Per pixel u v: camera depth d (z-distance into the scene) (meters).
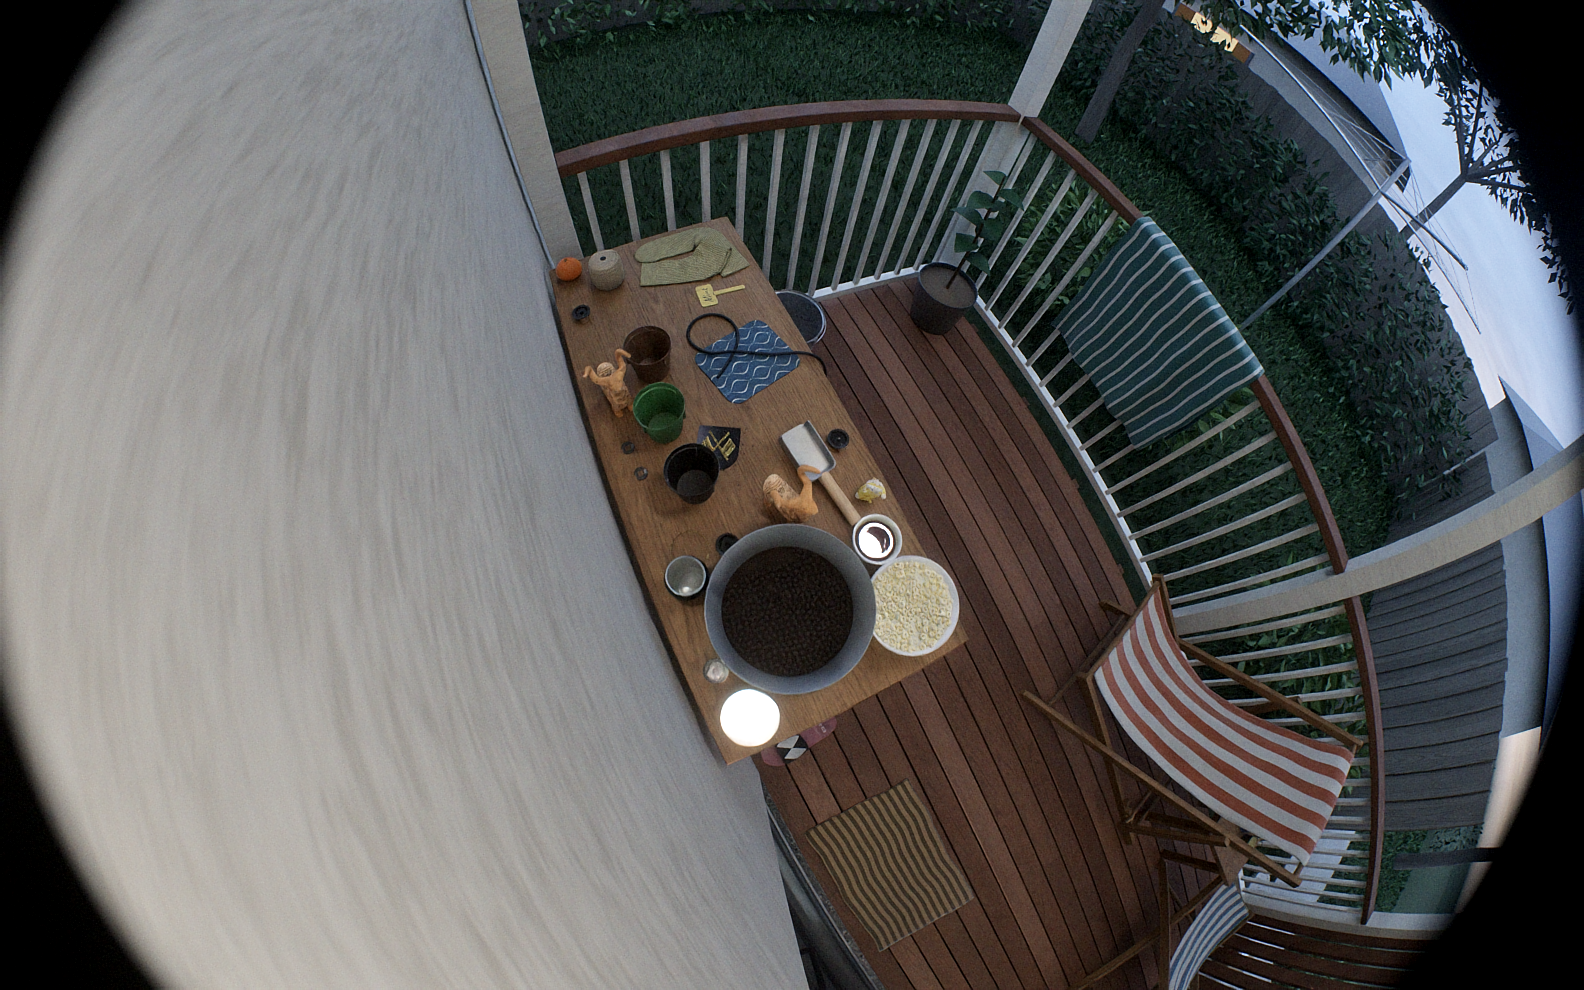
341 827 0.057
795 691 0.622
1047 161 1.360
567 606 0.334
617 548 0.711
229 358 0.069
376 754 0.084
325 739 0.069
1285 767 0.759
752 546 0.719
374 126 0.170
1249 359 0.954
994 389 2.016
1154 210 3.120
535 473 0.394
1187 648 1.302
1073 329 1.596
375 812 0.071
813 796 1.358
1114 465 1.992
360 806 0.067
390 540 0.138
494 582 0.221
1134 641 1.266
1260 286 3.034
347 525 0.114
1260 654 1.108
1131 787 1.384
